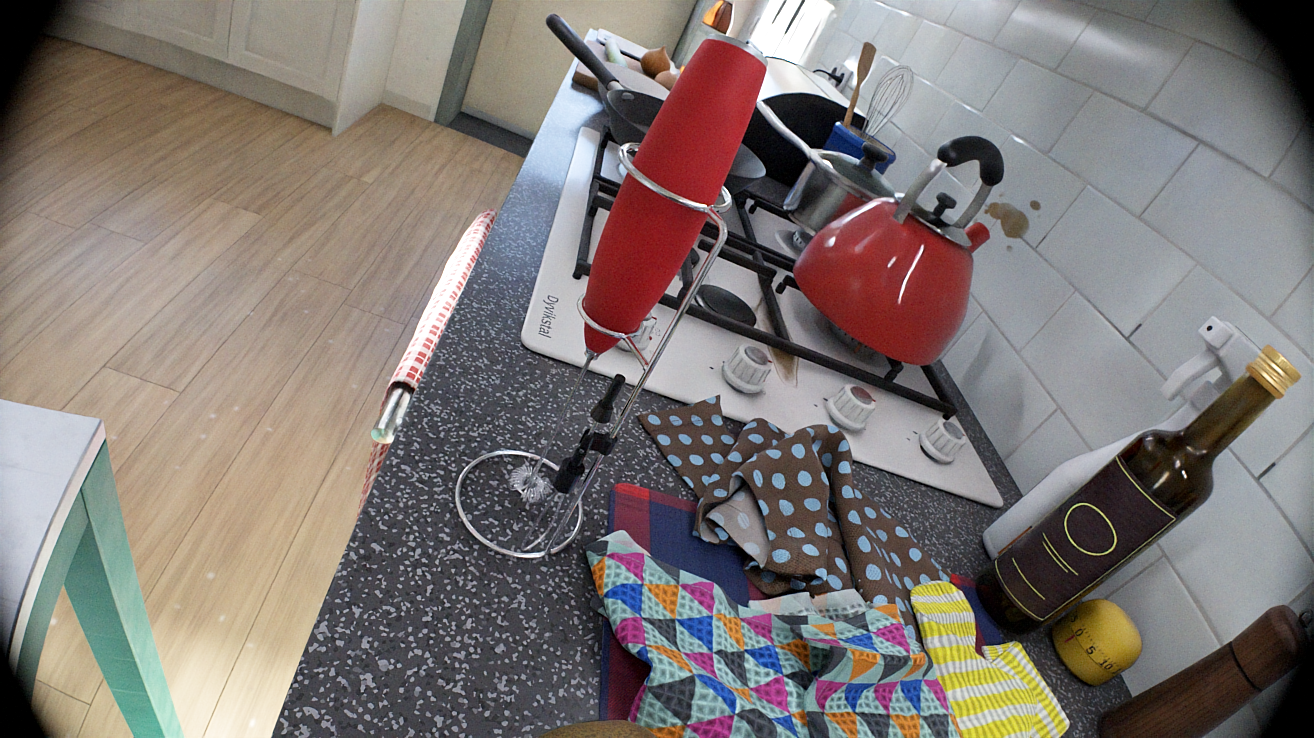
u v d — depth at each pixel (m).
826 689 0.318
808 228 0.851
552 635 0.308
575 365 0.482
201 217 1.759
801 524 0.414
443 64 2.834
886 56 1.301
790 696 0.320
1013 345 0.734
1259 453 0.433
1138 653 0.432
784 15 2.167
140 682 0.460
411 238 2.155
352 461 1.384
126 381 1.257
